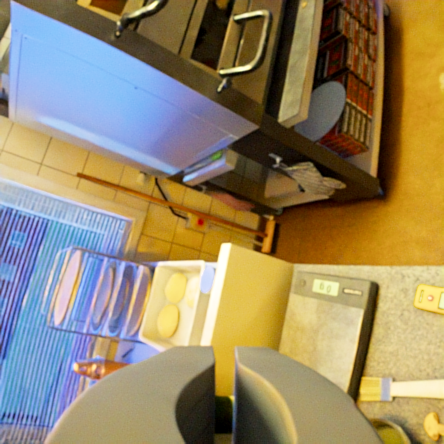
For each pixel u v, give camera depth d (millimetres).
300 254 2066
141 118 1329
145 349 1396
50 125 1575
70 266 1521
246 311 727
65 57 1038
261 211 2212
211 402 101
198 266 1097
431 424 449
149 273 1506
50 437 58
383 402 529
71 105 1344
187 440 85
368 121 1633
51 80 1186
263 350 120
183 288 1239
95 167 1868
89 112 1372
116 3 1867
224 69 1142
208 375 98
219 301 695
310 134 1697
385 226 1638
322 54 1790
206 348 121
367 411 547
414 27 1813
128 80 1096
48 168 1744
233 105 1150
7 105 1470
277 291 777
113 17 979
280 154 1384
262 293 754
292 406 73
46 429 1655
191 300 1098
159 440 60
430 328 508
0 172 1608
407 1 1910
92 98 1258
